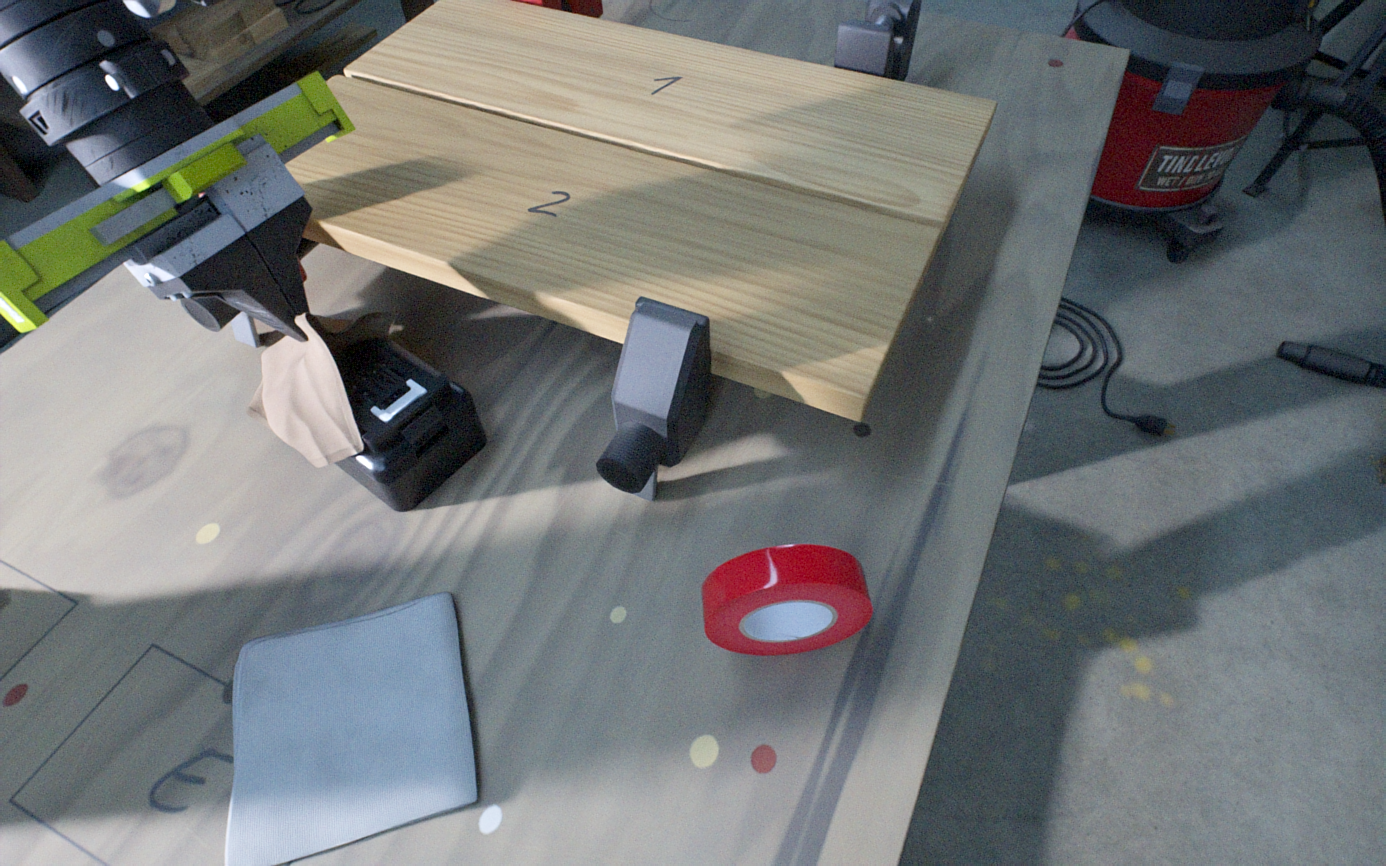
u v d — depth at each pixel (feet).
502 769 1.149
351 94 1.841
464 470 1.472
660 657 1.245
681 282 1.425
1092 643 3.749
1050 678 3.654
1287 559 3.984
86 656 1.270
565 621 1.285
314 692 1.215
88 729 1.199
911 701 1.192
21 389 1.621
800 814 1.102
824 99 1.781
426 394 1.349
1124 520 4.146
